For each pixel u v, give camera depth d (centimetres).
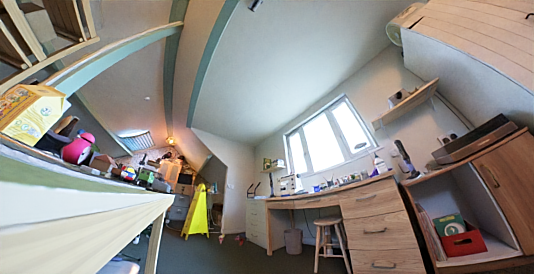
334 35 108.2
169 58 144.6
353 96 141.4
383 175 50.1
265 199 129.5
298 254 85.9
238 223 186.6
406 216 31.9
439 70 43.1
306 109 213.7
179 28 107.1
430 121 58.4
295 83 166.3
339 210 102.9
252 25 101.8
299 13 92.2
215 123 234.9
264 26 103.3
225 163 249.9
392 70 99.3
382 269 25.9
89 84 81.8
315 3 82.9
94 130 132.3
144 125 233.4
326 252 73.9
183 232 119.7
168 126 292.8
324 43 117.2
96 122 118.5
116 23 64.0
